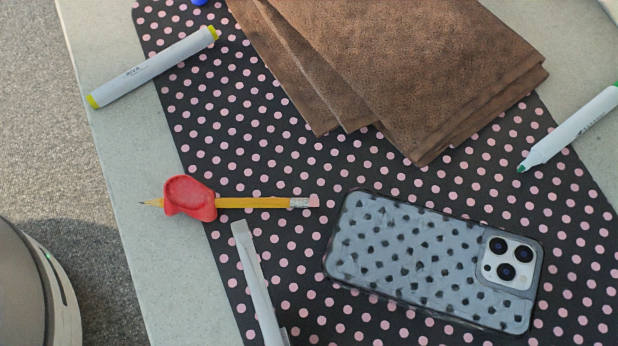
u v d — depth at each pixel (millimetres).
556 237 435
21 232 1145
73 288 1309
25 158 1446
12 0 1653
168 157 470
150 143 476
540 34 514
